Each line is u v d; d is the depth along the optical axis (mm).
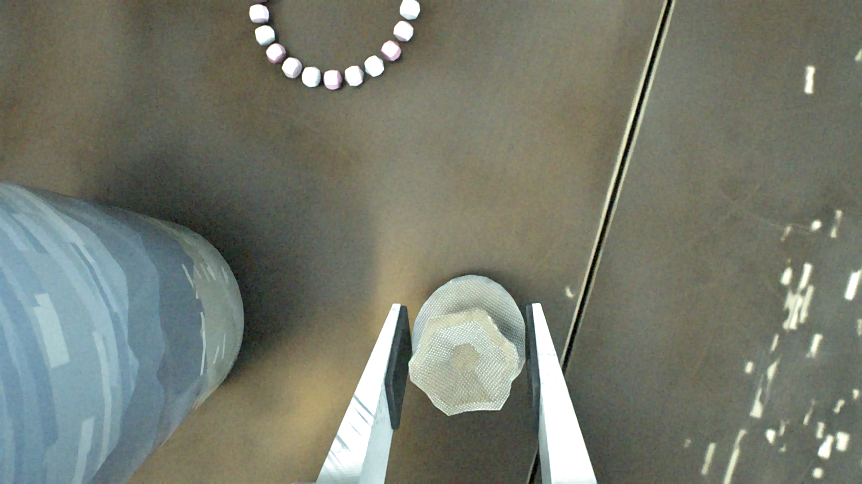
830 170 188
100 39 219
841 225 188
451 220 204
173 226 198
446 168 204
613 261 198
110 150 220
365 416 133
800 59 189
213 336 180
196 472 219
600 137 197
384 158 207
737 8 191
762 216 191
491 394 147
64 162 222
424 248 206
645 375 197
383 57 206
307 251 211
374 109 207
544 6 198
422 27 204
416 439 208
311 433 213
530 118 200
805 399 191
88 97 221
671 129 194
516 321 173
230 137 214
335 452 125
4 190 123
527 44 200
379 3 206
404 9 198
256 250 214
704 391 195
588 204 198
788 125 190
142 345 134
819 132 188
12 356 93
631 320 197
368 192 208
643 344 197
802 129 189
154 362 140
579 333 200
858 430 189
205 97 215
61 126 222
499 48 201
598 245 203
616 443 199
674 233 195
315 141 210
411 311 207
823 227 189
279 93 211
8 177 226
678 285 195
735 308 193
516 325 172
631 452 198
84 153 221
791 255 190
